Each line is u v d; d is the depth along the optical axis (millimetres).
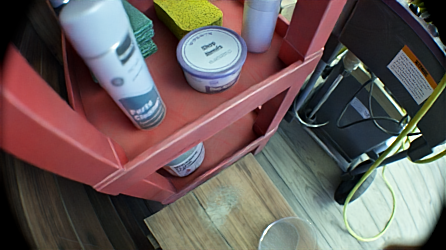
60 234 230
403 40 252
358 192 696
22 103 91
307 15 279
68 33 135
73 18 122
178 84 382
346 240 814
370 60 353
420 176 922
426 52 216
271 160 971
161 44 420
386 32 276
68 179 365
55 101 151
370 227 830
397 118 503
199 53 334
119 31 169
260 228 405
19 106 88
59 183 318
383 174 851
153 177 453
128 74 218
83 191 406
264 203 425
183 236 394
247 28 363
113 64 191
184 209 417
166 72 392
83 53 162
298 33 322
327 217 866
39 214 204
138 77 237
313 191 916
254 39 378
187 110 363
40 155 135
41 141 126
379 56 326
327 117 823
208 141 752
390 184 915
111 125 349
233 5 476
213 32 353
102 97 370
